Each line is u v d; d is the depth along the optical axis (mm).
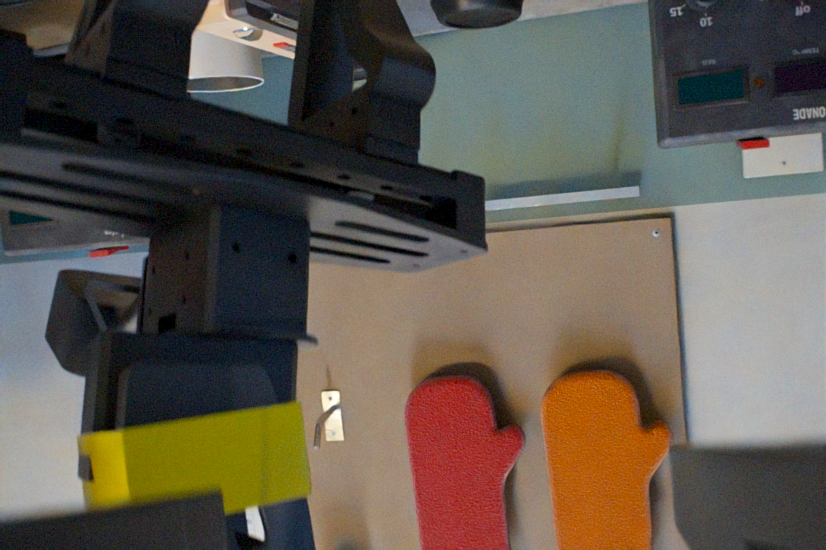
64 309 259
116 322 244
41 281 1006
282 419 179
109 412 175
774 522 72
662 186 821
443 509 858
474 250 245
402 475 907
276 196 193
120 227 221
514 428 832
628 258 822
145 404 167
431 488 858
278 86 904
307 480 180
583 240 830
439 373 883
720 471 82
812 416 813
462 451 845
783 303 807
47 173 177
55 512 72
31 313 1015
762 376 820
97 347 183
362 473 918
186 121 189
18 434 1043
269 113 910
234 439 173
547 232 838
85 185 186
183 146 214
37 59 173
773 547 72
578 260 834
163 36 188
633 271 822
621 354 835
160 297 217
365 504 922
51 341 267
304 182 236
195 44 643
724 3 576
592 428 810
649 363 829
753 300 814
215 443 171
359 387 907
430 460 855
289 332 194
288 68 899
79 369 250
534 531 879
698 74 585
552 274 841
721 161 806
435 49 859
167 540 81
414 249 244
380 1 236
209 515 92
